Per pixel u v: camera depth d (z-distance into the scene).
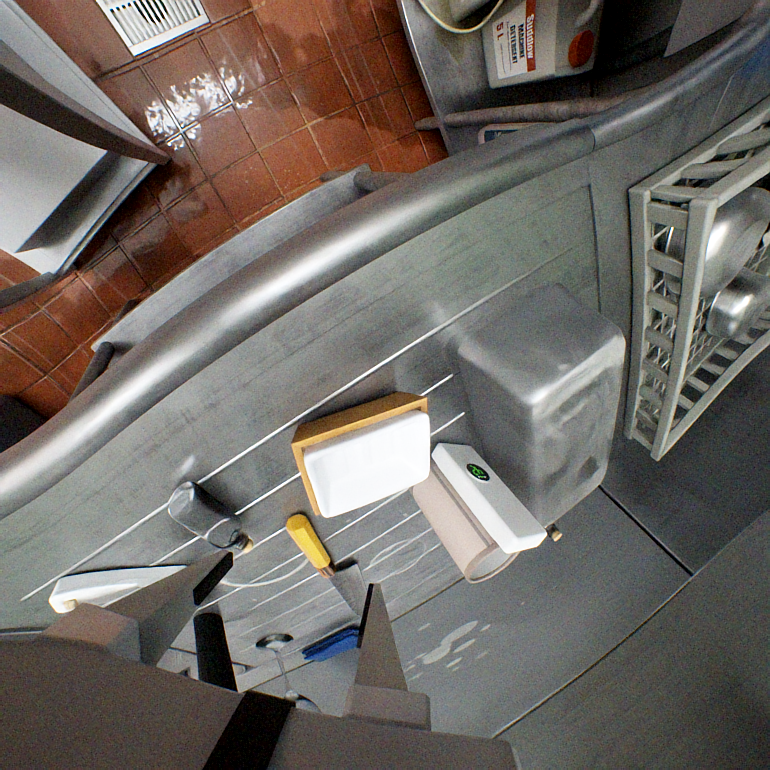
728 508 0.530
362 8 0.752
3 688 0.055
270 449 0.329
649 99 0.280
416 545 0.529
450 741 0.054
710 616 0.469
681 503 0.576
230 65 0.714
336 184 0.725
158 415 0.262
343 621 0.585
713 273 0.382
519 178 0.274
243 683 0.597
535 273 0.352
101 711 0.051
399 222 0.254
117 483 0.276
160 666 0.626
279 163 0.908
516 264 0.336
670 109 0.292
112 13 0.647
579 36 0.601
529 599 0.592
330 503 0.336
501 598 0.615
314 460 0.295
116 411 0.232
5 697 0.054
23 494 0.226
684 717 0.419
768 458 0.554
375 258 0.271
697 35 0.316
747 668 0.430
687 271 0.333
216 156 0.824
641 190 0.330
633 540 0.579
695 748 0.405
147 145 0.539
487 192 0.270
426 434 0.329
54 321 0.829
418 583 0.609
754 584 0.476
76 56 0.620
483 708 0.482
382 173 0.620
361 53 0.812
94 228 0.679
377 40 0.806
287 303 0.254
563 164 0.290
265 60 0.737
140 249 0.859
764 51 0.324
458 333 0.350
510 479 0.443
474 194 0.265
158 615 0.088
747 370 0.684
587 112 0.487
